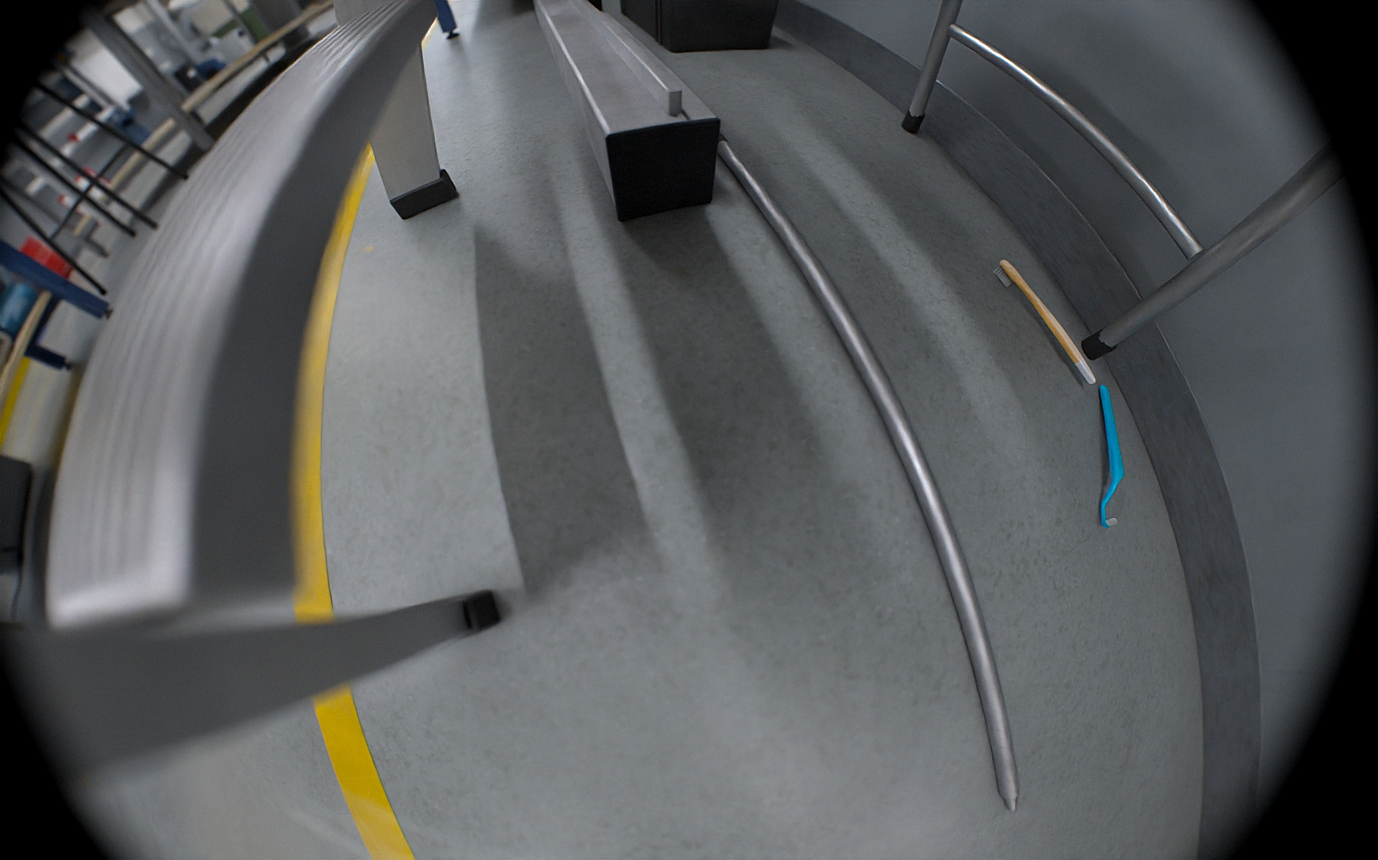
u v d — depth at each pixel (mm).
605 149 227
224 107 882
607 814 147
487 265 274
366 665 64
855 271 272
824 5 394
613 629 188
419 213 304
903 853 126
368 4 117
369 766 144
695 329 251
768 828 142
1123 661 153
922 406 233
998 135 277
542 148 333
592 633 187
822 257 276
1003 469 216
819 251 278
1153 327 188
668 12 370
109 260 445
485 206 301
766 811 147
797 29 474
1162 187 137
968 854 117
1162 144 119
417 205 294
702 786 154
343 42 82
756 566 200
